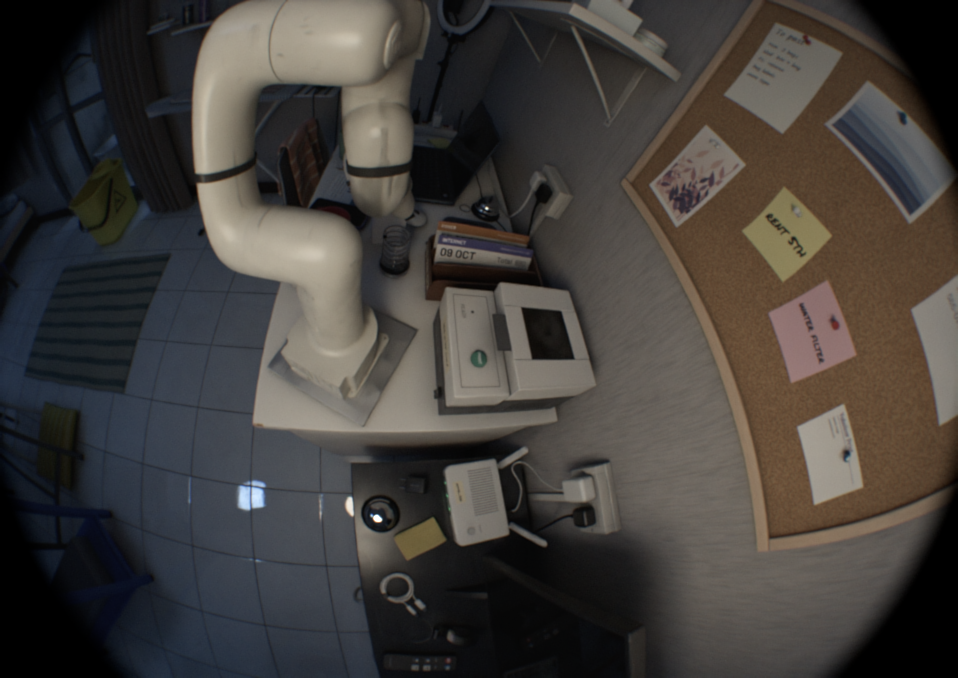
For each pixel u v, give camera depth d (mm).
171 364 860
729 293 257
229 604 509
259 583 619
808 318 164
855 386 111
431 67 1071
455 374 392
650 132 357
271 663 427
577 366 432
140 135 639
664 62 257
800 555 116
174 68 552
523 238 638
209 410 865
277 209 226
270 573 661
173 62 520
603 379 478
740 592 160
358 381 421
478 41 969
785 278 184
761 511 174
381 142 252
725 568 195
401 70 211
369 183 302
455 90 1204
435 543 509
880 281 87
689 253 310
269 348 429
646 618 267
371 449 796
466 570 507
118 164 712
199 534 608
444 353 442
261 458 875
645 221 375
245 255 217
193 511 642
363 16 106
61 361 476
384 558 473
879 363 88
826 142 111
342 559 798
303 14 93
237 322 1083
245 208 209
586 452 499
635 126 385
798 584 100
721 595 181
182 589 436
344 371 379
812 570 93
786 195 174
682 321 333
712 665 127
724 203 252
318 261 237
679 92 285
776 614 102
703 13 184
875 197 77
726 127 225
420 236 664
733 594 167
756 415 213
